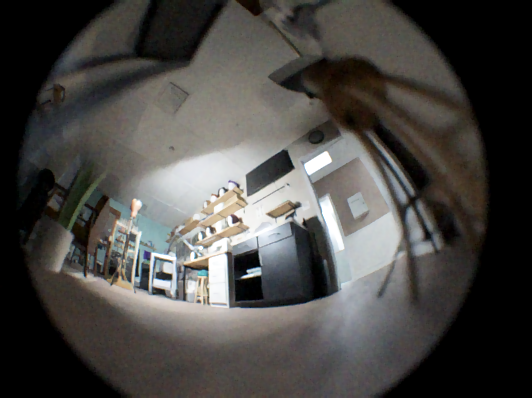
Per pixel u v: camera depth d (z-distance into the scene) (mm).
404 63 199
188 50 355
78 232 542
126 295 680
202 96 1931
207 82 1755
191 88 1778
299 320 441
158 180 3253
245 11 816
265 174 2808
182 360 113
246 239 1852
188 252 3523
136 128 2071
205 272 2188
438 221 400
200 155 2876
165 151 2656
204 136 2548
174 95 1803
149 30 210
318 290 1266
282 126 2511
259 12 584
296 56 1444
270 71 1684
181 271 3351
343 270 3107
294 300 1164
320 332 232
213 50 1317
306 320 410
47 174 687
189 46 340
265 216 2476
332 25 374
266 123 2455
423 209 110
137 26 586
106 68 876
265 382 74
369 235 2252
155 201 3880
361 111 330
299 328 323
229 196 3175
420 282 169
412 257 142
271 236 1624
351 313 291
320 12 323
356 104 315
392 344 55
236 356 161
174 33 266
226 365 122
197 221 3619
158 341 161
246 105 2160
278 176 2561
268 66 1613
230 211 3008
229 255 1973
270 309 1085
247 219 2726
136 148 2422
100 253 2501
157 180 3248
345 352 98
